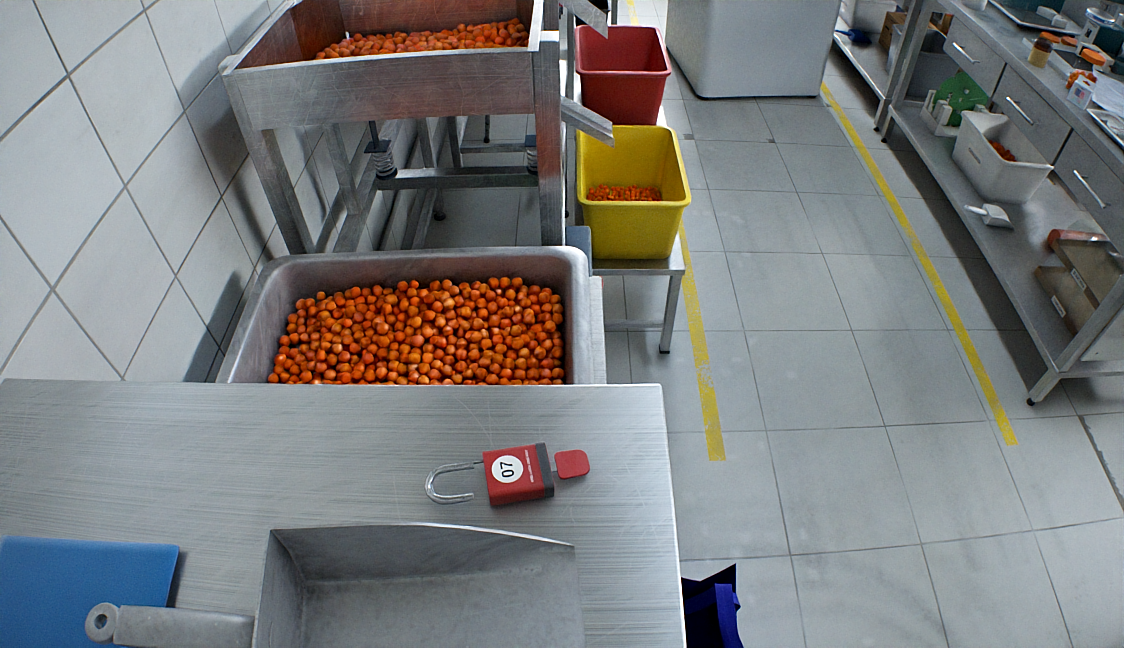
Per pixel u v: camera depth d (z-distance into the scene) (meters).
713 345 2.066
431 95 0.894
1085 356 1.637
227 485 0.448
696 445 1.820
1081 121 1.515
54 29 0.579
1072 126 1.556
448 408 0.496
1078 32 1.960
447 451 0.471
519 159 2.777
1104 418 1.825
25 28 0.534
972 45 2.027
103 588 0.378
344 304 1.063
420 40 1.165
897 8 3.947
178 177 0.875
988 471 1.722
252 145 0.980
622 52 2.149
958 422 1.845
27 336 0.579
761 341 2.075
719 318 2.143
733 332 2.102
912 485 1.707
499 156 2.796
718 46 2.890
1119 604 1.406
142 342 0.798
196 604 0.386
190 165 0.907
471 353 0.974
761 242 2.402
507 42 1.089
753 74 3.029
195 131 0.913
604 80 1.863
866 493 1.698
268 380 0.967
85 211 0.671
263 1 1.097
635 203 1.595
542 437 0.479
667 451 0.470
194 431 0.480
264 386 0.510
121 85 0.718
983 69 1.981
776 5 2.744
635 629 0.383
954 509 1.648
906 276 2.282
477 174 1.586
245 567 0.406
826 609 1.486
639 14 3.936
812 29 2.856
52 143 0.602
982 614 1.440
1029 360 2.002
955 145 2.448
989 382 1.942
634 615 0.389
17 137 0.546
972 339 2.070
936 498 1.675
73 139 0.638
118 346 0.744
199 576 0.399
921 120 2.702
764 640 1.444
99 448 0.466
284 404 0.498
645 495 0.446
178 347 0.890
